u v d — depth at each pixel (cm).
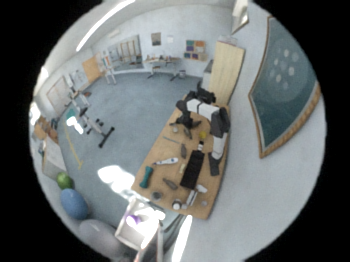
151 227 60.2
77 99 327.9
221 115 40.5
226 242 11.2
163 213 67.8
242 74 71.6
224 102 123.5
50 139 78.0
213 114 36.3
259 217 10.1
